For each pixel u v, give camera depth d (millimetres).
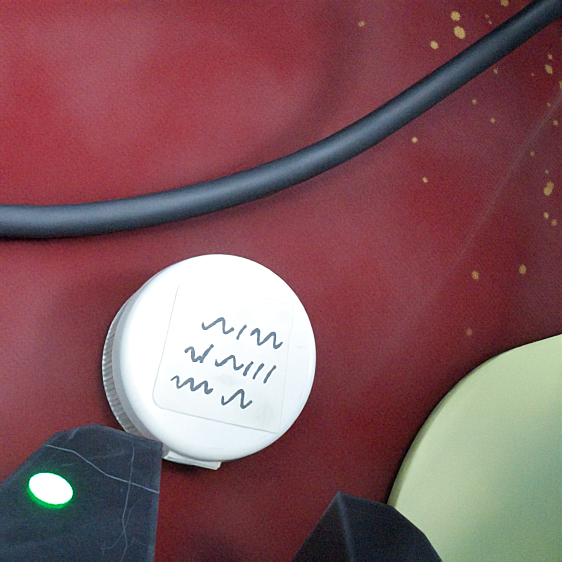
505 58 209
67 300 171
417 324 177
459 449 160
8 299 169
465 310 180
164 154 185
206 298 155
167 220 172
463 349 176
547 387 168
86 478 98
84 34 193
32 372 164
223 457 147
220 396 149
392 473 164
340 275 179
